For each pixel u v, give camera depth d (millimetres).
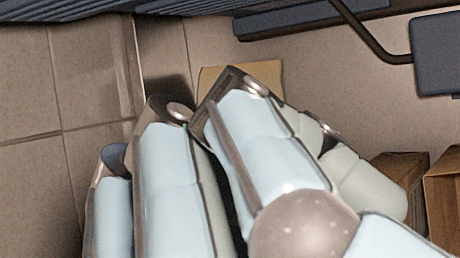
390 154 595
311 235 73
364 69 615
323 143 133
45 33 549
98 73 611
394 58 562
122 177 139
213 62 709
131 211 130
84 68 593
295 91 659
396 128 605
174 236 94
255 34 637
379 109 612
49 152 542
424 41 481
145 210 110
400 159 562
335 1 556
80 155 578
